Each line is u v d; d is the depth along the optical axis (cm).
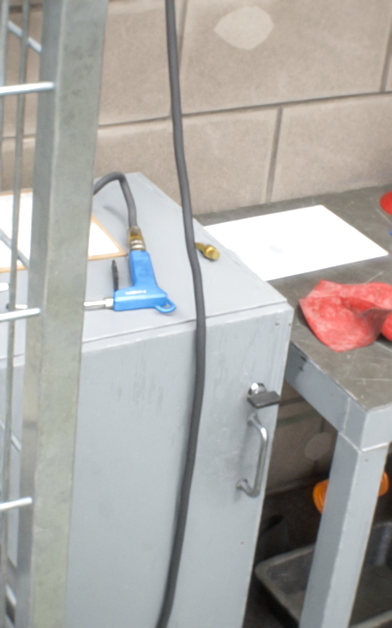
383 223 222.9
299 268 206.5
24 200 196.4
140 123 208.4
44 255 72.1
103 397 169.3
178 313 173.7
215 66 209.4
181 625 198.9
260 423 182.7
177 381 174.1
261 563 231.4
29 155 200.7
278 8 209.7
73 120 68.4
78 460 172.4
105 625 190.6
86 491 175.8
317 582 193.0
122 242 188.8
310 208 224.9
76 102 67.9
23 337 165.2
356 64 223.0
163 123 210.0
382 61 225.5
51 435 78.0
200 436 181.1
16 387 161.7
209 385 177.3
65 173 69.7
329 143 228.6
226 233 214.1
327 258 210.2
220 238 212.4
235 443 185.1
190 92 209.5
